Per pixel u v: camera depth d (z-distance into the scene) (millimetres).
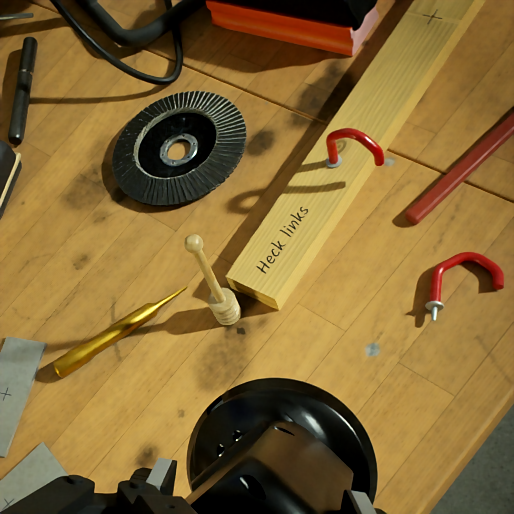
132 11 711
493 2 561
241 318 527
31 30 758
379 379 472
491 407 439
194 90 637
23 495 529
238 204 570
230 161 579
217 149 584
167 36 678
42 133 686
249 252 525
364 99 543
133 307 566
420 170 524
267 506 222
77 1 731
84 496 199
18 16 433
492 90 529
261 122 595
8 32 771
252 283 513
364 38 591
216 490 232
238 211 567
